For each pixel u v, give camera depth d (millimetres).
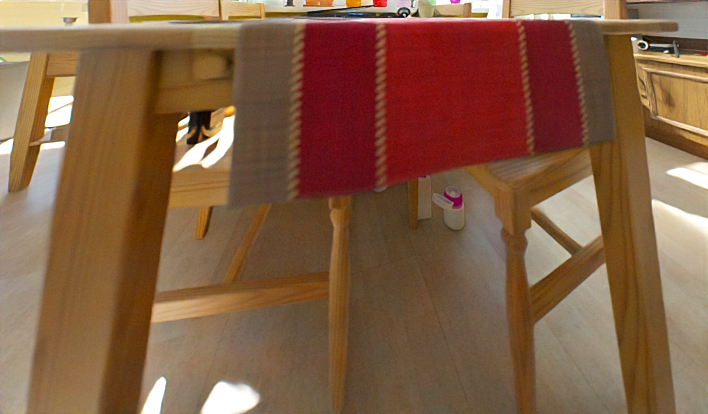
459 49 221
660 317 293
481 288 458
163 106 196
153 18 1208
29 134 738
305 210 644
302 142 177
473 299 440
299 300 327
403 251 531
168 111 197
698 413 314
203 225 565
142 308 192
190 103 201
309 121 179
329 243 550
